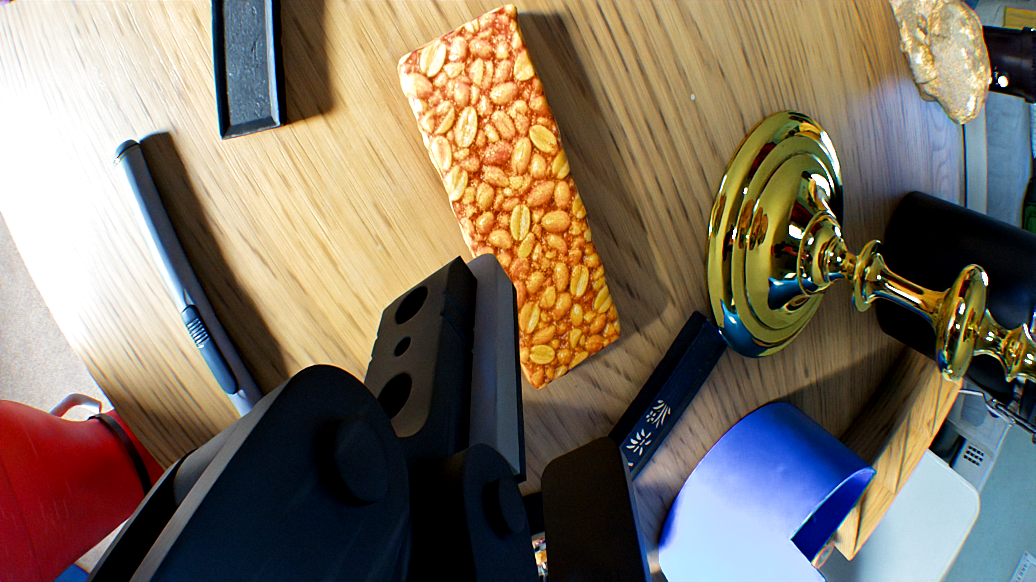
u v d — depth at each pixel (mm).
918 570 425
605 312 171
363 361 162
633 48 163
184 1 107
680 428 224
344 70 134
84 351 120
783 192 190
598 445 105
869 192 234
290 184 138
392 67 139
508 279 75
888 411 283
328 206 144
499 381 55
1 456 82
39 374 639
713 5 168
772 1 176
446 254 162
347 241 149
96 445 169
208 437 148
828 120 206
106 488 160
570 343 171
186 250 130
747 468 211
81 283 115
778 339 221
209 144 124
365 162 145
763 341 217
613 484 95
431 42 130
